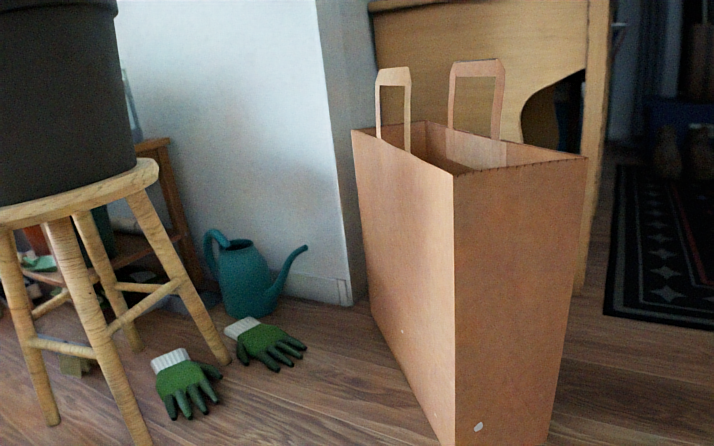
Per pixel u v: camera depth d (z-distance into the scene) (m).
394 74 0.523
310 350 0.847
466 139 0.617
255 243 1.059
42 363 0.676
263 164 0.931
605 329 0.794
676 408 0.596
